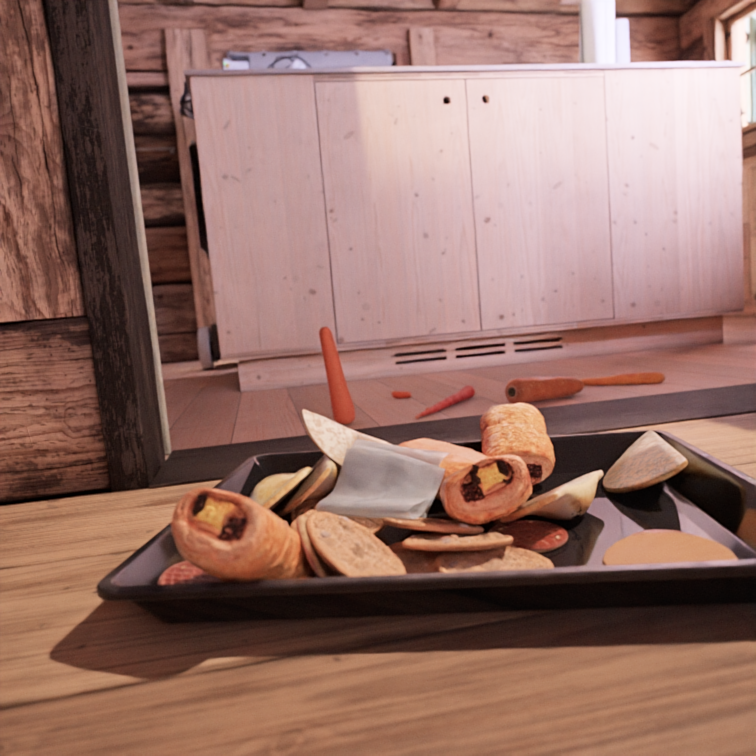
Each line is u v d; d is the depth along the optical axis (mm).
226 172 1820
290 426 1243
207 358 2914
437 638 407
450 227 1956
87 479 849
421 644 401
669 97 2049
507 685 351
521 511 528
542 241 2015
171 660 407
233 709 350
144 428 860
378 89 1876
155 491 833
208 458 990
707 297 2142
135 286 913
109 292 821
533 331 2038
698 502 597
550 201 2008
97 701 369
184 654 413
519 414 732
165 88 3683
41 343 828
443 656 385
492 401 1343
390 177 1907
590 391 1368
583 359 2042
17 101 785
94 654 423
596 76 2003
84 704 367
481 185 1961
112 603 500
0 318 810
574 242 2036
